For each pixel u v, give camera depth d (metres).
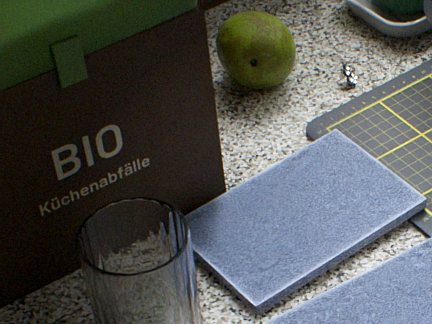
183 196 0.880
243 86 0.976
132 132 0.815
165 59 0.795
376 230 0.868
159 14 0.771
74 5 0.739
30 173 0.783
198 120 0.845
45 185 0.797
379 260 0.864
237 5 1.063
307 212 0.882
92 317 0.832
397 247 0.872
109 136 0.805
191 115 0.838
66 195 0.813
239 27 0.950
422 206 0.889
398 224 0.881
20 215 0.799
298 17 1.051
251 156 0.936
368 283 0.837
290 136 0.951
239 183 0.917
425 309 0.820
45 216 0.812
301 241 0.864
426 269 0.843
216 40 0.966
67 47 0.738
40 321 0.830
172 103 0.821
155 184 0.856
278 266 0.849
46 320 0.831
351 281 0.838
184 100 0.826
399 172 0.918
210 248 0.862
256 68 0.954
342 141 0.929
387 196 0.889
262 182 0.903
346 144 0.926
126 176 0.835
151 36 0.777
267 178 0.905
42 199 0.802
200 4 1.054
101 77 0.772
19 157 0.770
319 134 0.947
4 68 0.725
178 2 0.774
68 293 0.847
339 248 0.858
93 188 0.823
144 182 0.849
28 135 0.764
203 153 0.867
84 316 0.833
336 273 0.856
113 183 0.832
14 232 0.804
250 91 0.987
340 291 0.833
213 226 0.876
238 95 0.984
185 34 0.793
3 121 0.747
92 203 0.831
